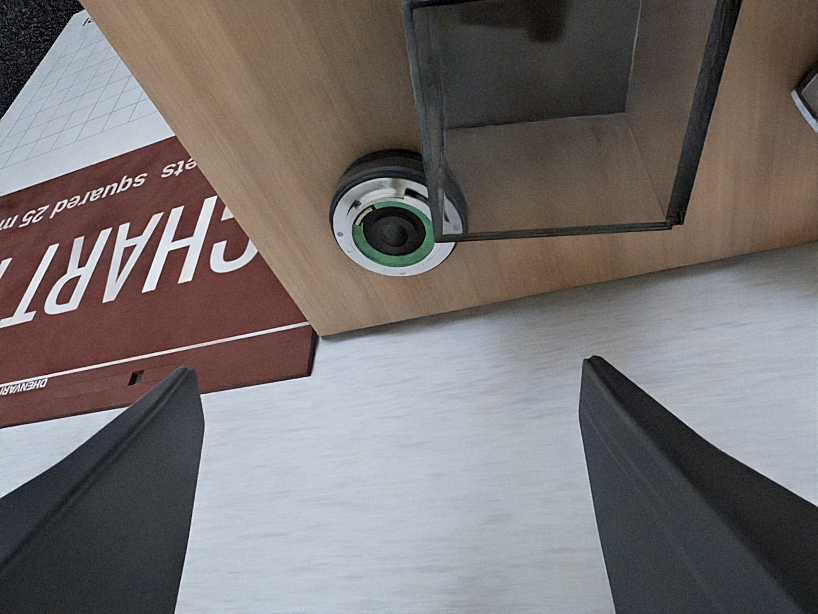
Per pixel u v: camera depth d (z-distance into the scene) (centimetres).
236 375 36.7
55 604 5.8
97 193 58.2
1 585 5.1
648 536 7.2
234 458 32.7
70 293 49.6
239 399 36.0
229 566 28.0
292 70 23.0
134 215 52.9
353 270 30.9
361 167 24.7
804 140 23.3
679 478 6.4
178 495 8.6
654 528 7.0
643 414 7.5
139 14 21.9
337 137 25.0
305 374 34.8
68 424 40.9
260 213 28.5
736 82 21.8
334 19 21.4
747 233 26.8
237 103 24.2
